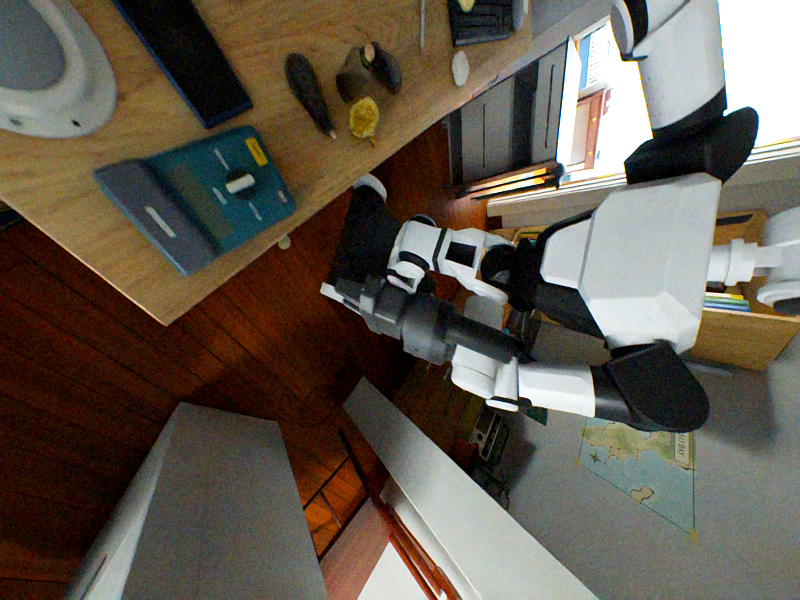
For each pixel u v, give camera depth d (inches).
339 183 15.46
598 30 101.80
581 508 39.85
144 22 8.38
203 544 17.25
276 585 17.80
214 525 18.85
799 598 26.94
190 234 9.26
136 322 26.61
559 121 42.07
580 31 51.11
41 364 22.37
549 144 44.87
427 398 49.50
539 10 53.89
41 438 22.97
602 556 35.44
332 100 14.29
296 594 18.09
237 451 27.52
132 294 9.33
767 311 40.53
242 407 36.32
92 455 25.59
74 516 25.25
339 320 47.72
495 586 19.79
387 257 47.44
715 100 13.87
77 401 24.28
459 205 77.31
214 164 9.70
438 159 64.98
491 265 26.70
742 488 33.72
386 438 34.62
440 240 27.97
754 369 40.83
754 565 29.49
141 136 8.91
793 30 80.24
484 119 52.29
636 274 14.30
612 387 15.11
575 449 45.57
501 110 49.73
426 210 64.24
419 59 19.30
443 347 11.27
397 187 54.62
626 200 15.84
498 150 52.65
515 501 44.51
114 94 8.27
